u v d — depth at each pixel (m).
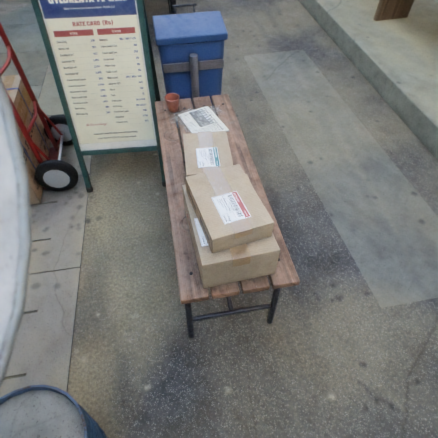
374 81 2.446
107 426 1.158
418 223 1.680
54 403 0.908
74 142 1.686
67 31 1.431
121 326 1.373
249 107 2.345
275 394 1.210
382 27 2.764
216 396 1.208
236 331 1.352
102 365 1.281
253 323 1.371
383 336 1.334
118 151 1.732
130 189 1.862
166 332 1.354
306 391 1.215
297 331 1.349
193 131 1.426
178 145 1.378
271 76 2.596
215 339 1.333
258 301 1.431
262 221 0.888
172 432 1.143
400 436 1.132
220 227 0.877
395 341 1.321
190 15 1.612
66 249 1.616
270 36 3.028
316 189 1.837
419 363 1.271
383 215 1.715
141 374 1.258
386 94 2.334
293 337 1.335
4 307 0.261
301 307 1.412
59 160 1.731
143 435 1.139
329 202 1.776
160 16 1.607
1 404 0.913
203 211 0.913
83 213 1.757
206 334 1.346
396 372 1.251
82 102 1.592
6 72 2.689
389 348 1.305
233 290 0.962
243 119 2.258
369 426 1.148
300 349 1.306
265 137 2.133
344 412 1.173
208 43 1.551
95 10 1.399
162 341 1.332
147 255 1.585
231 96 2.435
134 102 1.612
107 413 1.182
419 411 1.176
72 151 2.073
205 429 1.147
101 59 1.500
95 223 1.713
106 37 1.455
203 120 1.474
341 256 1.566
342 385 1.226
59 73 1.516
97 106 1.607
